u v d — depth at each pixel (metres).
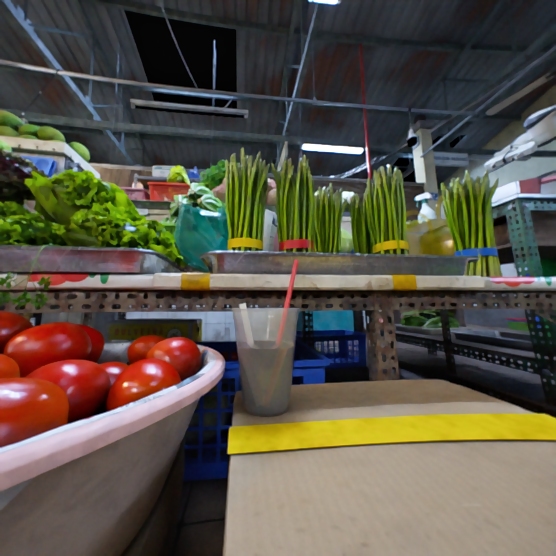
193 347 0.355
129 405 0.178
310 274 0.471
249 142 6.309
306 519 0.152
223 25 4.124
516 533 0.151
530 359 0.851
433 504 0.166
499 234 0.992
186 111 2.574
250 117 5.721
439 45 4.572
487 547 0.141
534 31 4.614
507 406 0.323
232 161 0.579
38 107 5.438
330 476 0.187
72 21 4.198
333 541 0.140
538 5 4.312
